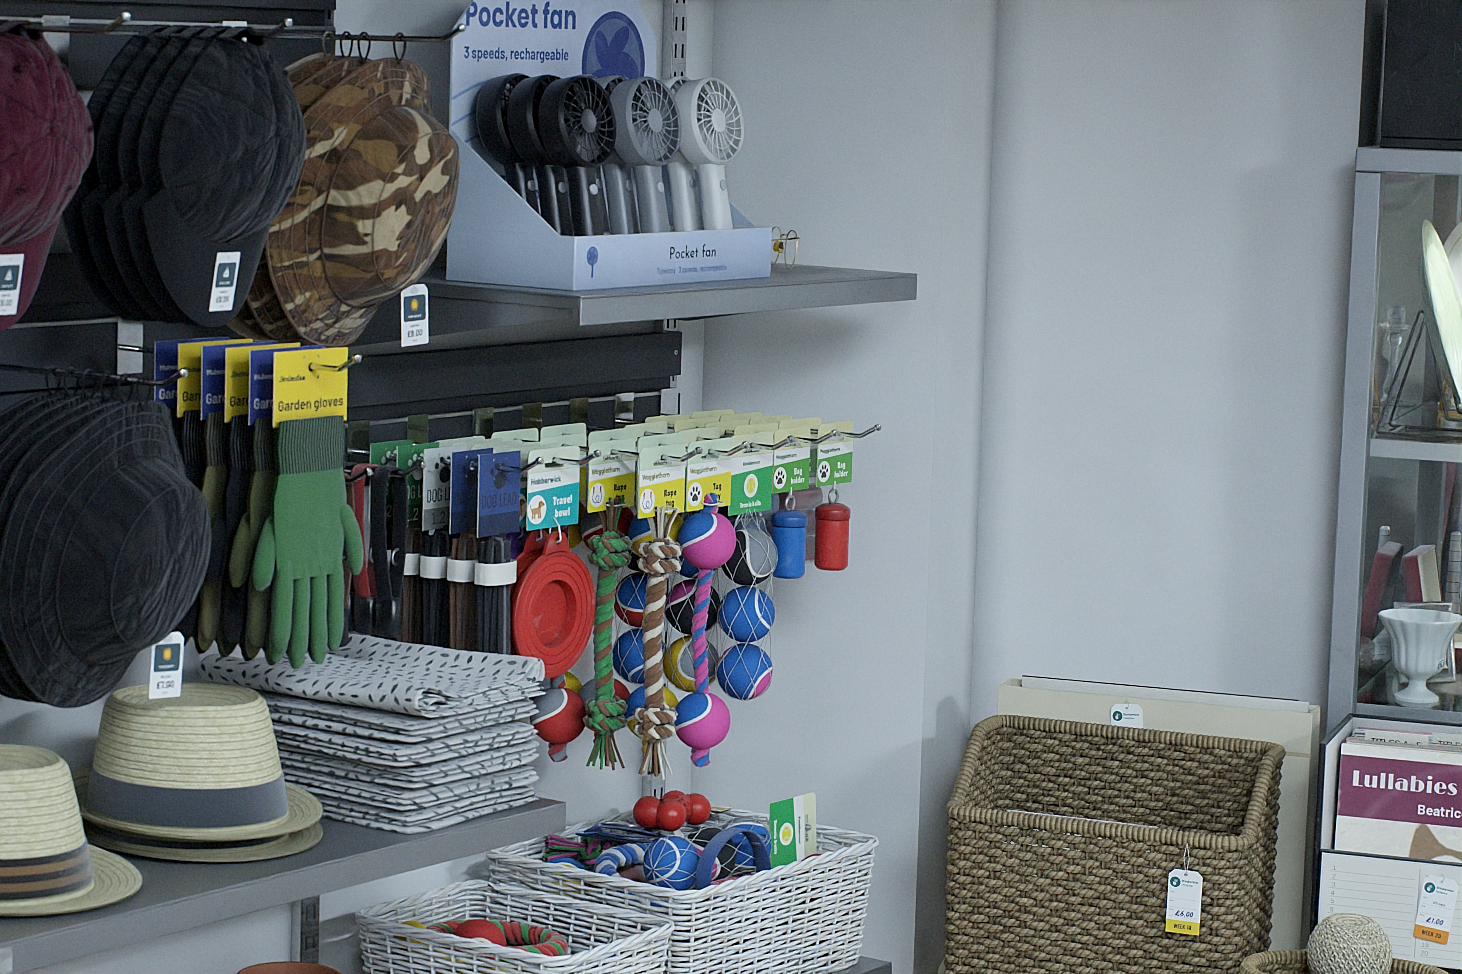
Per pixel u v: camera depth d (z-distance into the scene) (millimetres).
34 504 3090
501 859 3926
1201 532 4309
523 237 3577
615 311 3543
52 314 3392
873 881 4281
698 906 3796
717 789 4338
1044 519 4376
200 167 3143
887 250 4189
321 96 3394
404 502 3561
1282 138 4224
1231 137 4245
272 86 3180
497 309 3565
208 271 3219
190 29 3218
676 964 3802
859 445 4227
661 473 3759
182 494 3104
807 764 4294
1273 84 4221
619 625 4027
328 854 3300
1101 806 4150
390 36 3404
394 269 3393
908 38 4152
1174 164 4272
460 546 3648
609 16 3825
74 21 3357
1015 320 4361
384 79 3391
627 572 4202
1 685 3195
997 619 4411
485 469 3607
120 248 3215
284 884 3226
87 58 3375
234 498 3324
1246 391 4272
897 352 4198
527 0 3702
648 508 3747
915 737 4242
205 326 3539
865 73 4175
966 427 4326
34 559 3092
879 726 4256
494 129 3605
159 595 3117
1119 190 4299
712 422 4000
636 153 3668
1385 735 4014
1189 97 4257
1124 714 4148
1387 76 4063
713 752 4334
